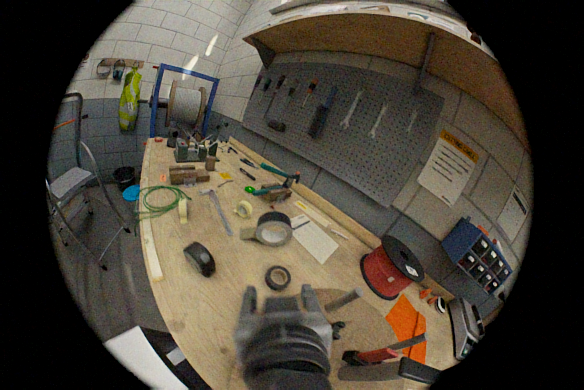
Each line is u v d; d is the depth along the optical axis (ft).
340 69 1.609
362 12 0.596
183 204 0.961
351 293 0.560
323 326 0.249
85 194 1.182
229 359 0.322
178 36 2.057
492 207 0.565
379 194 1.636
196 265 0.638
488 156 0.575
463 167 0.867
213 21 2.406
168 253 0.691
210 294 0.620
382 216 1.677
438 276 1.089
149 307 1.303
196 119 3.585
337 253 1.428
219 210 1.307
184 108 3.023
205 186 1.559
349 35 1.071
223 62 3.924
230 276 0.795
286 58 2.203
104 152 2.194
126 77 1.567
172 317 0.380
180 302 0.480
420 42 0.545
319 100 1.945
